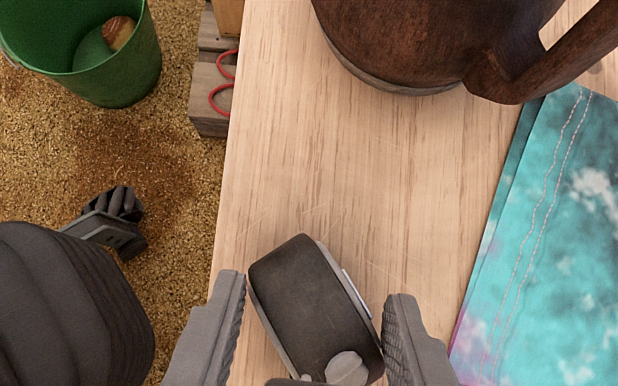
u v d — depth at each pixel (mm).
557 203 277
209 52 1093
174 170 1166
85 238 892
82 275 622
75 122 1183
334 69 299
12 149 1167
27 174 1156
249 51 300
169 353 1087
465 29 210
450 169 289
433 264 278
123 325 649
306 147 290
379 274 277
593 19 153
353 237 280
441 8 203
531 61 212
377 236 281
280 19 305
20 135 1173
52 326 561
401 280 276
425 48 220
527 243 275
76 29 1189
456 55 223
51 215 1139
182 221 1143
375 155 290
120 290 721
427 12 206
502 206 281
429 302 274
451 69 237
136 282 1115
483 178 288
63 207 1143
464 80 243
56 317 569
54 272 587
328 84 297
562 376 260
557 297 267
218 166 1170
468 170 289
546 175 283
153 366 1081
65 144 1172
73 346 567
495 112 296
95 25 1220
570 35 165
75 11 1155
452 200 285
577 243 273
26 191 1148
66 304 579
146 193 1154
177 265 1124
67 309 577
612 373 260
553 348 262
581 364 260
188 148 1177
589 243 273
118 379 632
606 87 301
